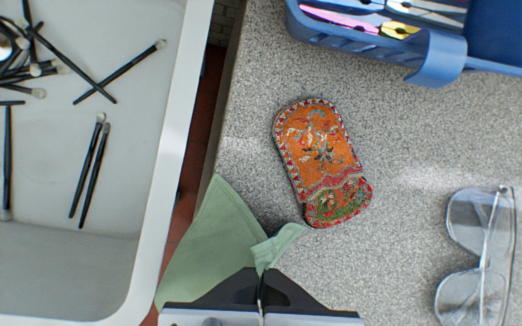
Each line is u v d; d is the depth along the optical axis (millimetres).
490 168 428
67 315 415
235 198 365
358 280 412
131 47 678
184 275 336
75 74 668
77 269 526
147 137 686
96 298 460
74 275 507
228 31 1106
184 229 1288
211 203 385
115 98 677
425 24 410
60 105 666
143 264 412
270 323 186
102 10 671
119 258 588
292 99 397
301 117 378
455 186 423
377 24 403
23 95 659
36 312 410
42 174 666
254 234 317
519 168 432
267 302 239
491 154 427
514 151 431
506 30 364
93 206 678
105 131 666
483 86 424
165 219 414
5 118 650
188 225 1289
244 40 389
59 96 666
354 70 405
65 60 640
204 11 412
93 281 500
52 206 670
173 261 382
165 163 412
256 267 256
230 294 224
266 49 392
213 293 224
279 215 399
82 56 669
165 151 412
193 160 1284
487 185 428
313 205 386
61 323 404
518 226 434
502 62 357
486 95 424
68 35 665
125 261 574
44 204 668
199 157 1287
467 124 423
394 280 418
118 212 684
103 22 671
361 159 409
